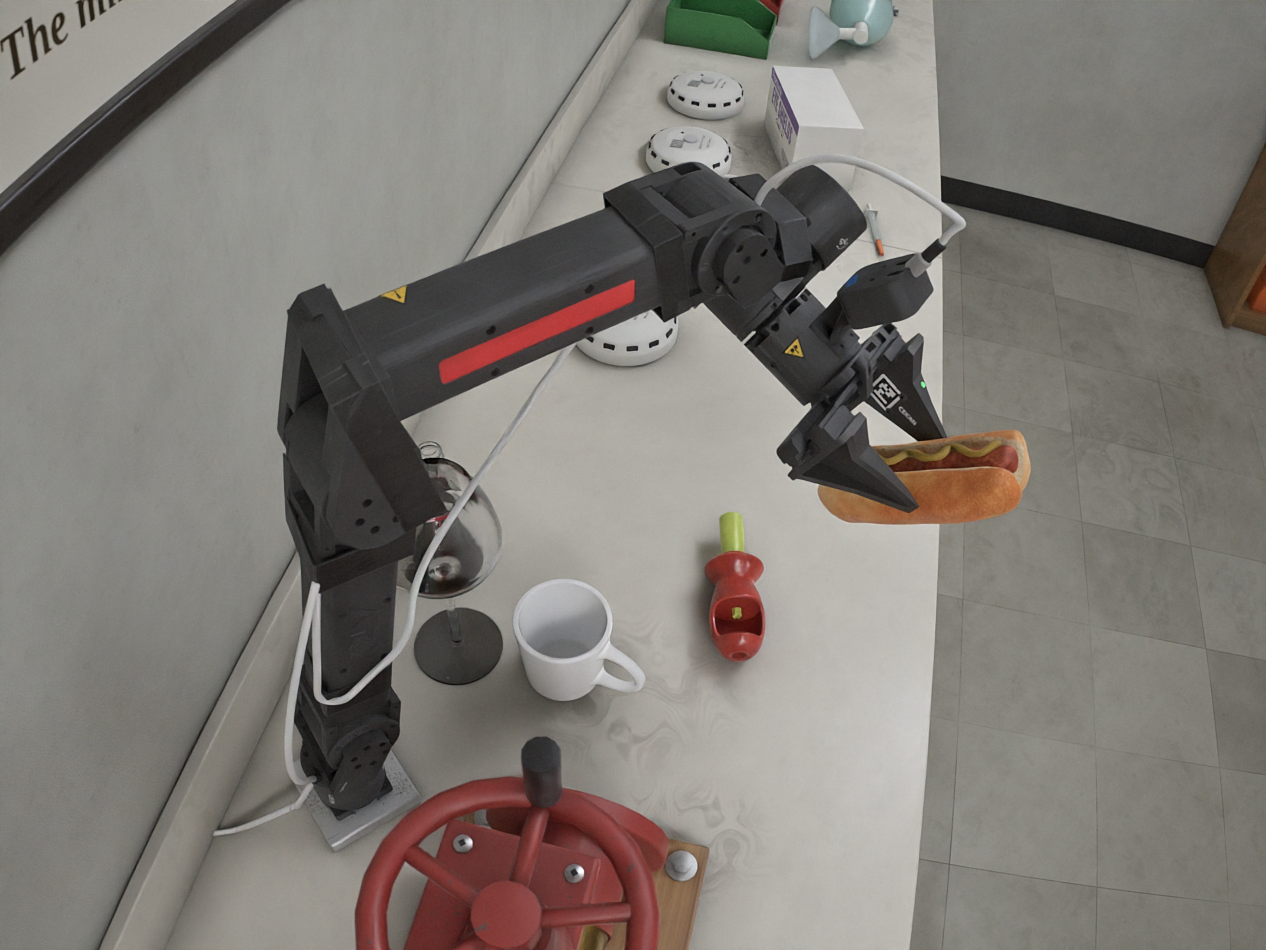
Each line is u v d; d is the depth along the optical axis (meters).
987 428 2.378
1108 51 2.529
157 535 0.615
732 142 1.495
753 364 1.149
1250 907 1.563
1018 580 2.069
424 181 0.951
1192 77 2.501
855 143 1.356
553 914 0.404
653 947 0.393
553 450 1.041
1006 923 1.562
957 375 2.503
